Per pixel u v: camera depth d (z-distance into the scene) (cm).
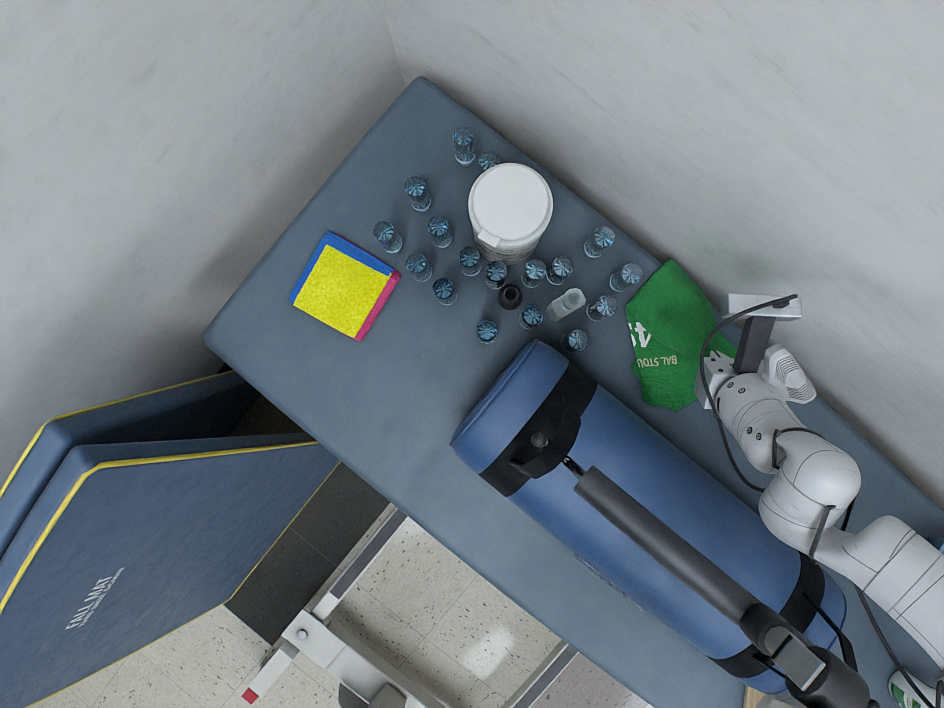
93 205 62.9
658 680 84.0
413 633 138.5
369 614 138.7
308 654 123.8
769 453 53.9
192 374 119.9
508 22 65.4
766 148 52.7
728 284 86.5
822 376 89.5
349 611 138.7
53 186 55.5
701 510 69.3
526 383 69.6
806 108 44.3
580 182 93.4
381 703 115.5
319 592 138.9
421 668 138.1
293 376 86.0
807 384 60.2
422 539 139.4
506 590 84.8
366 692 124.2
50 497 53.4
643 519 46.5
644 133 66.5
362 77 95.9
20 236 55.7
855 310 65.3
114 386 94.5
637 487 68.8
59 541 56.1
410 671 138.1
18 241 55.8
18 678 64.6
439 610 138.7
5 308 60.1
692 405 85.6
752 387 59.6
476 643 138.3
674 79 53.7
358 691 124.2
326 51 81.8
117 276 75.9
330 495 139.8
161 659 138.3
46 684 74.1
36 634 63.1
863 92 38.4
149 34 53.0
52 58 45.0
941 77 32.1
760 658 68.4
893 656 45.8
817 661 33.0
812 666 33.0
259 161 87.6
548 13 58.4
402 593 138.9
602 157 79.9
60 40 44.4
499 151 87.2
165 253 82.6
